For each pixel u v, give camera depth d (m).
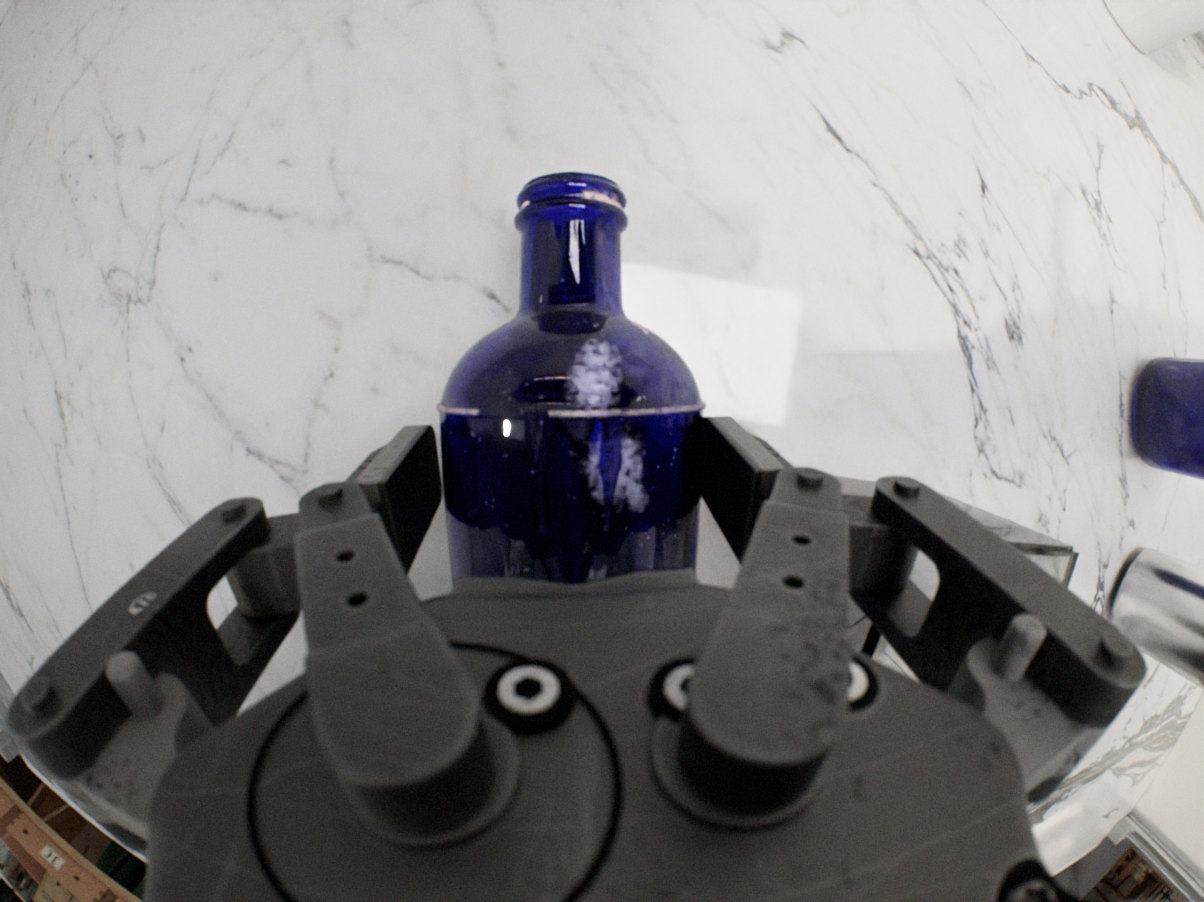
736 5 0.138
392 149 0.146
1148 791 0.257
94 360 0.151
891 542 0.074
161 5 0.119
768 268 0.156
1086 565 0.181
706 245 0.154
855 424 0.165
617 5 0.138
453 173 0.148
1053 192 0.150
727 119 0.147
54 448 0.156
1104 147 0.144
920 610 0.072
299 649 0.174
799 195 0.152
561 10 0.138
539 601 0.053
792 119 0.147
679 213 0.152
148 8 0.117
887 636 0.071
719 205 0.152
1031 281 0.157
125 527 0.164
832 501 0.072
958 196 0.151
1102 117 0.140
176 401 0.156
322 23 0.133
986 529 0.061
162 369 0.154
